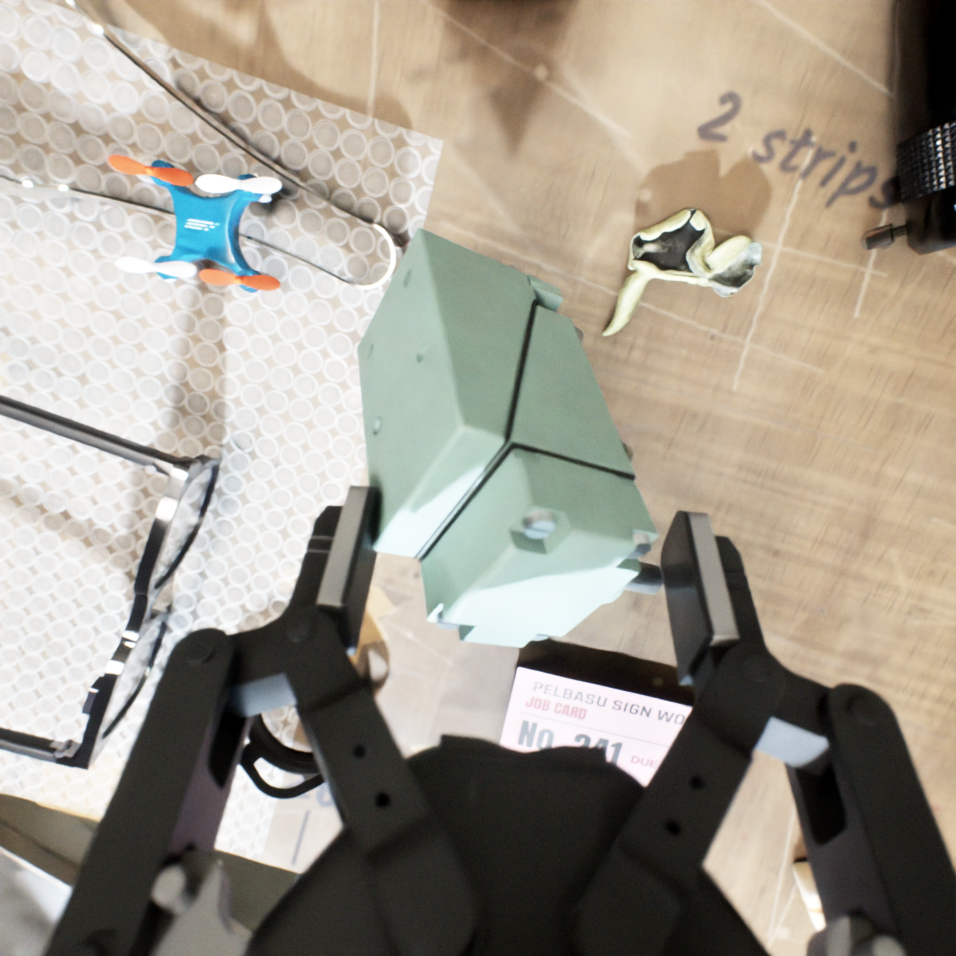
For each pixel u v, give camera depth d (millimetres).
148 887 108
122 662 282
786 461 288
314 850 363
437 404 154
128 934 104
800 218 264
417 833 108
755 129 258
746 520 297
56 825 569
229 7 263
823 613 305
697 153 261
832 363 277
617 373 285
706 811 114
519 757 125
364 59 263
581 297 278
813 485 290
